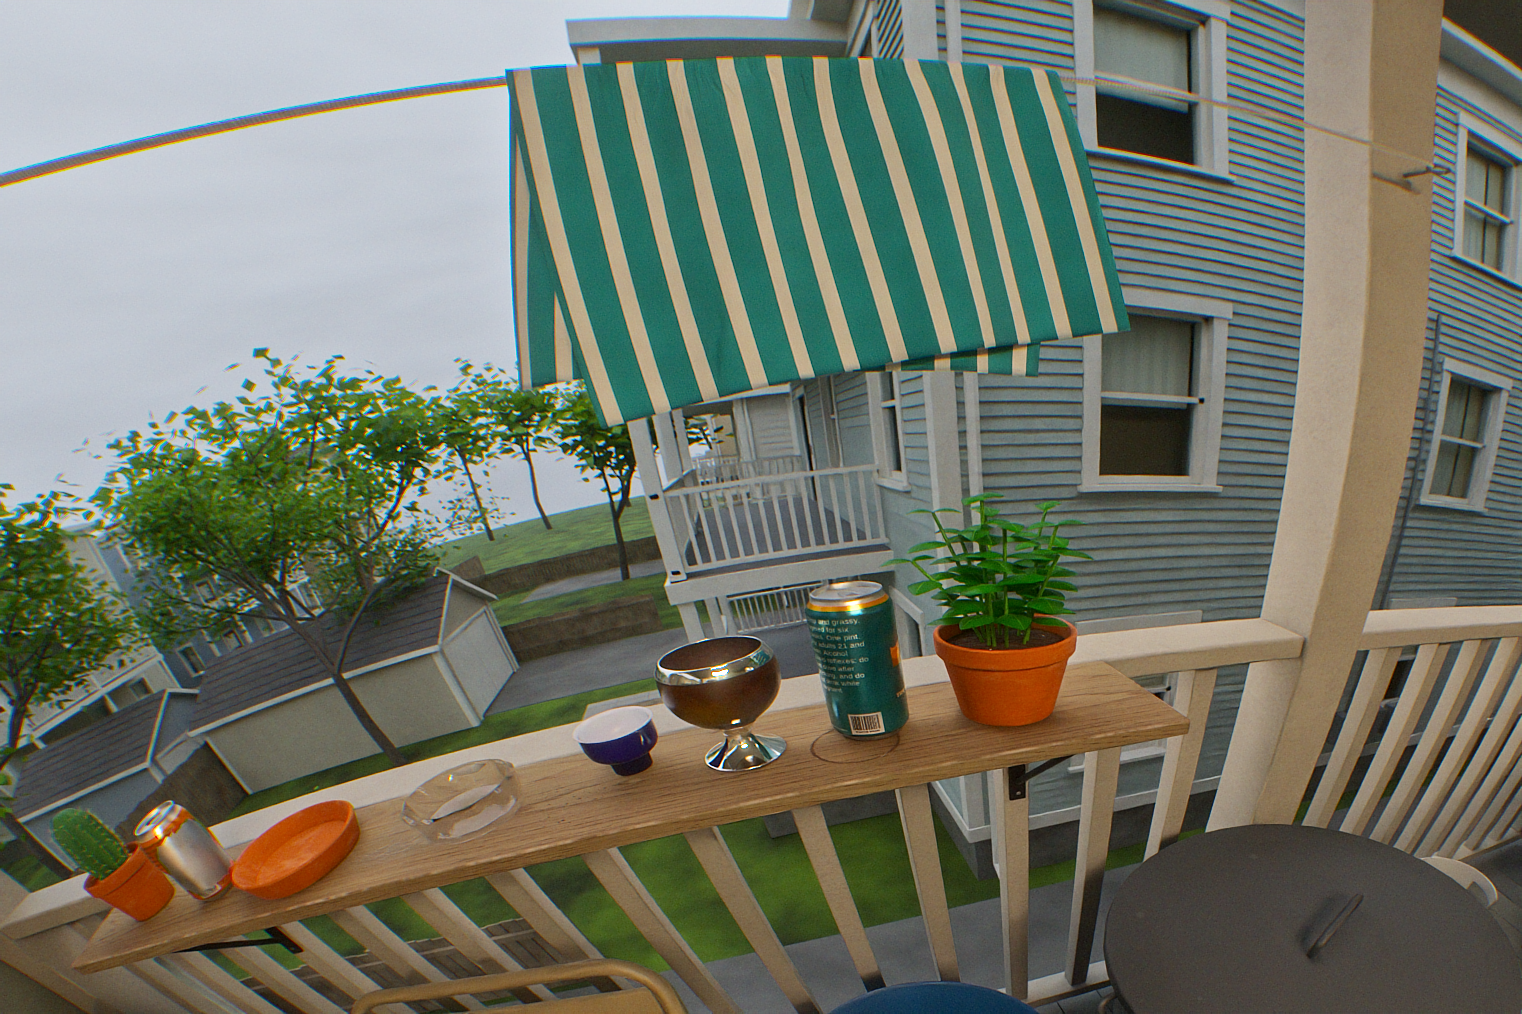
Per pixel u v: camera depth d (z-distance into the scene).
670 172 0.193
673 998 0.619
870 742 0.548
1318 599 0.716
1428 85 0.194
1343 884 0.808
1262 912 0.771
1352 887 0.802
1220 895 0.807
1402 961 0.690
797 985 0.998
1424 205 0.319
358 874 0.410
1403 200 0.315
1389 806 1.277
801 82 0.156
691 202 0.214
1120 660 0.699
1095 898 1.087
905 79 0.166
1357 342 0.465
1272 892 0.801
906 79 0.166
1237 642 0.738
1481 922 0.752
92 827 0.285
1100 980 1.320
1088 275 0.327
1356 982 0.670
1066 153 0.237
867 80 0.164
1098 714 0.580
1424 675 0.951
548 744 0.576
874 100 0.178
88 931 0.402
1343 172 0.307
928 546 0.467
